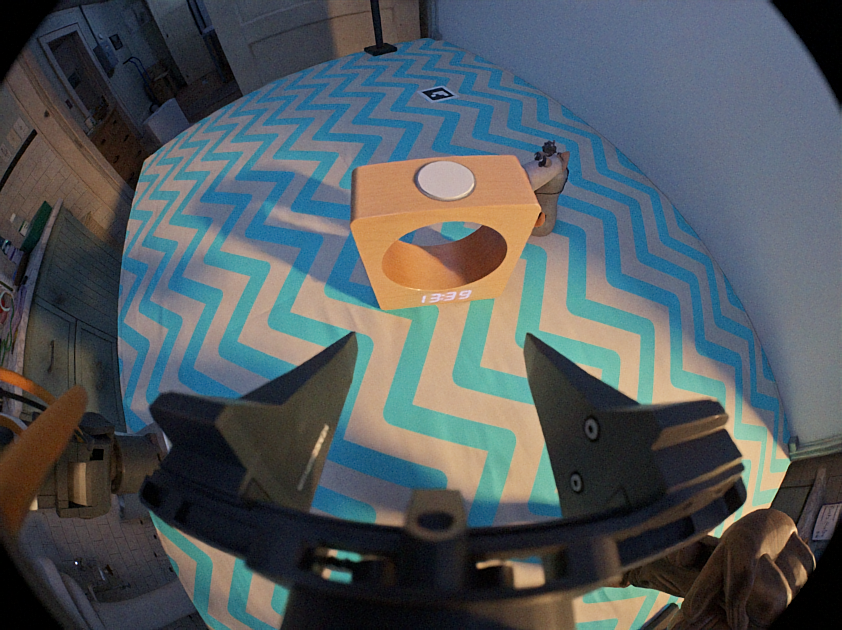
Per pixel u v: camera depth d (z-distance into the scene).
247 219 0.322
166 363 0.256
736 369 0.217
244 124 0.422
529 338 0.116
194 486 0.054
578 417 0.076
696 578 0.059
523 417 0.226
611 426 0.060
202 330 0.269
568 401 0.082
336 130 0.379
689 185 0.267
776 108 0.079
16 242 0.492
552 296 0.265
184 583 0.159
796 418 0.150
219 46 2.584
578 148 0.350
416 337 0.256
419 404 0.235
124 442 0.161
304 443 0.085
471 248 0.241
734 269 0.245
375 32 0.462
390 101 0.405
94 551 0.420
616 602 0.143
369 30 0.932
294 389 0.083
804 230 0.111
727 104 0.144
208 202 0.344
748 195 0.181
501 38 0.401
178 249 0.315
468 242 0.244
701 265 0.272
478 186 0.156
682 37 0.136
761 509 0.052
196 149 0.412
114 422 0.640
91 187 0.819
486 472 0.211
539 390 0.104
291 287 0.281
